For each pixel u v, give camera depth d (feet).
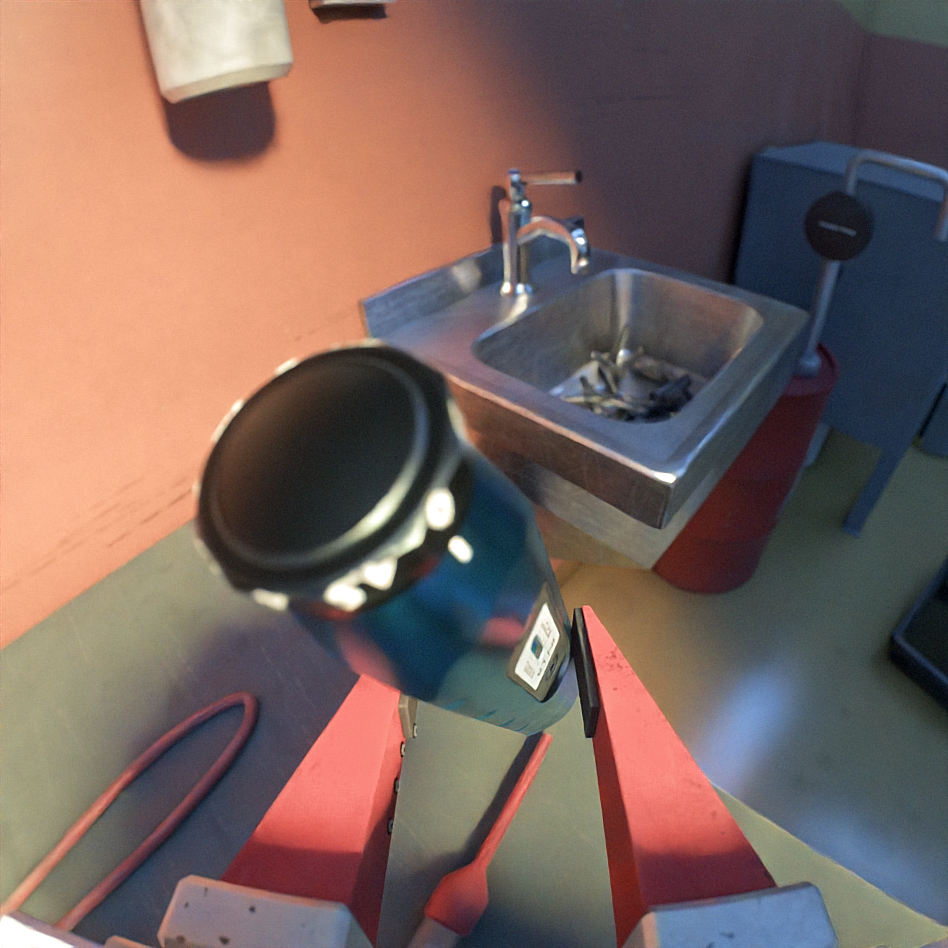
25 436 1.073
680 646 3.810
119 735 0.980
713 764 3.079
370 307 1.703
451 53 1.458
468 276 1.969
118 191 1.005
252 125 1.162
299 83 1.187
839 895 0.645
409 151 1.549
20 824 0.789
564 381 2.207
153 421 1.340
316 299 1.573
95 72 0.827
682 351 2.196
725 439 1.376
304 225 1.422
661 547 1.352
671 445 1.252
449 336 1.762
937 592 3.732
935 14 4.615
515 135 1.834
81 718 1.005
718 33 2.523
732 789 2.925
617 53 2.002
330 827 0.233
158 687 1.079
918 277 2.979
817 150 4.013
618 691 0.324
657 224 2.946
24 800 0.833
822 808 2.698
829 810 2.677
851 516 4.399
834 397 3.985
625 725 0.295
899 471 5.000
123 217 1.044
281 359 1.577
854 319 3.524
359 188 1.491
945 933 0.531
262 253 1.368
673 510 1.242
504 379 1.527
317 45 1.160
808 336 2.871
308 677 1.102
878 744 2.932
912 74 5.427
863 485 4.899
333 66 1.225
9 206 0.834
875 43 5.542
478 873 0.732
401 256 1.736
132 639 1.183
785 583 4.121
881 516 4.546
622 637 3.931
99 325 1.117
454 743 0.974
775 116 3.732
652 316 2.224
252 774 0.928
